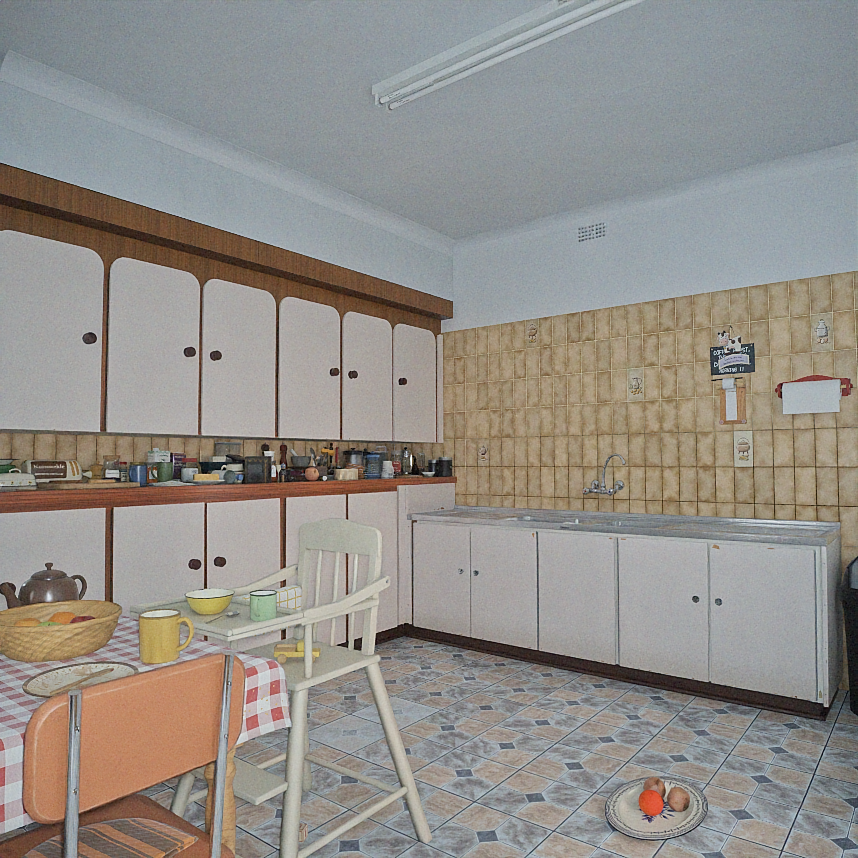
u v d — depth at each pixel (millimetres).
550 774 2404
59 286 2757
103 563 2782
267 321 3616
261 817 2111
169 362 3149
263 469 3503
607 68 2629
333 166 3525
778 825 2027
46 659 1311
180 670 1040
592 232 4165
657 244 3904
